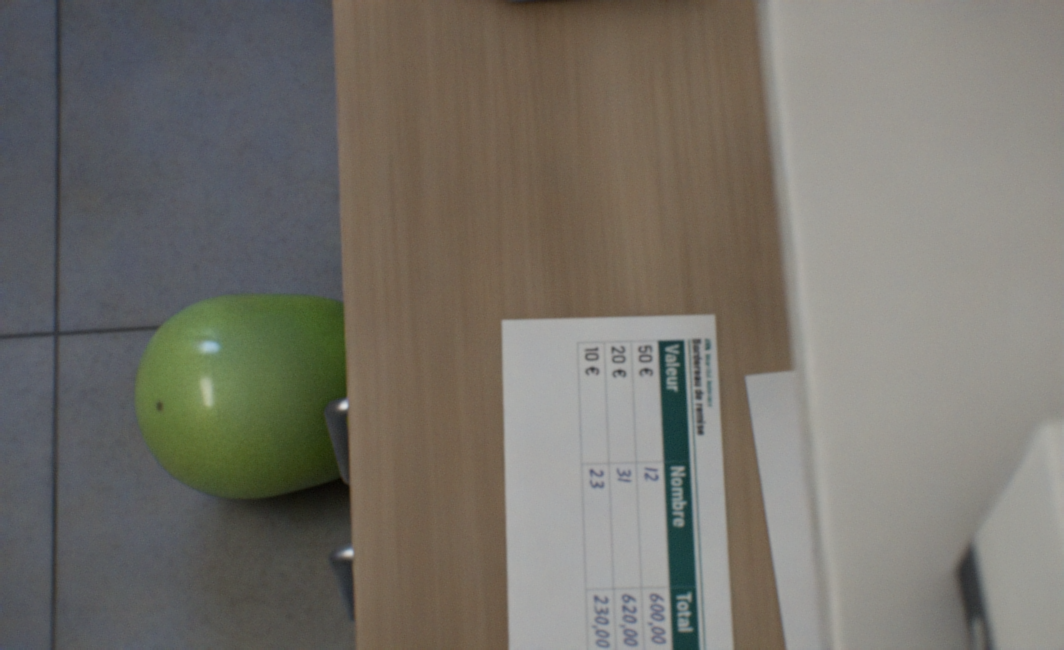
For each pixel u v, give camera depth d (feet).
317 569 6.615
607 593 3.561
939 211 1.816
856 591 1.715
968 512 1.735
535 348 3.695
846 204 1.818
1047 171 1.827
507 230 3.764
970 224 1.812
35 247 6.946
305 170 7.027
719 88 3.848
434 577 3.573
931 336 1.781
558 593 3.562
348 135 3.821
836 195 1.821
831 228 1.811
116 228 6.966
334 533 6.650
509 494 3.614
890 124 1.841
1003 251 1.804
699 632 3.541
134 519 6.666
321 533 6.650
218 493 6.217
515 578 3.570
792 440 3.642
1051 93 1.849
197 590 6.596
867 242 1.807
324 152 7.047
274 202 6.993
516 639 3.538
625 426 3.651
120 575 6.612
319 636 6.550
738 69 3.859
